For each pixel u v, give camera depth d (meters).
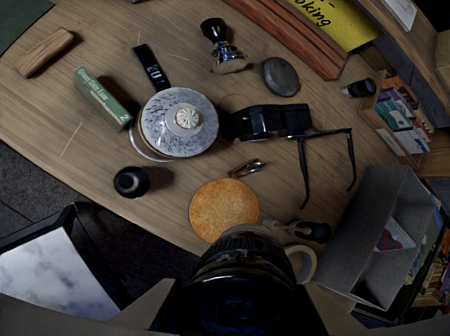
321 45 0.548
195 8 0.474
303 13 0.541
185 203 0.462
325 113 0.590
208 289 0.078
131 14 0.424
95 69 0.404
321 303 0.083
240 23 0.512
